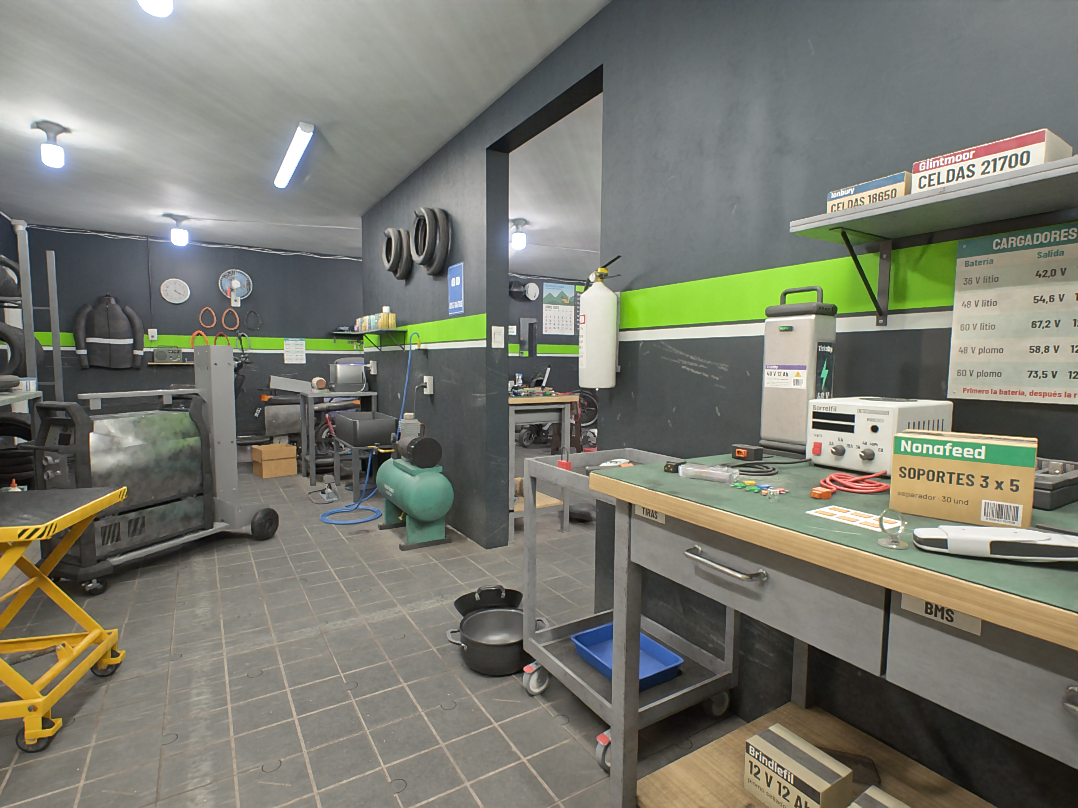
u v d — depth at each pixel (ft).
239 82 8.718
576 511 11.945
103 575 8.214
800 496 2.853
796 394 3.939
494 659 6.025
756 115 5.041
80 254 18.768
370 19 7.080
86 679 6.028
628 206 6.562
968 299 3.649
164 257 19.998
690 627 5.967
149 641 6.846
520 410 10.787
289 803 4.370
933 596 1.857
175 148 11.480
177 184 13.857
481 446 10.252
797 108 4.700
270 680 6.033
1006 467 2.281
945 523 2.390
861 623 2.195
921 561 1.929
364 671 6.220
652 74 6.143
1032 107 3.394
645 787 3.713
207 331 20.866
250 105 9.507
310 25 7.216
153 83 8.769
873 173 4.197
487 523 10.218
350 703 5.640
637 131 6.382
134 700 5.664
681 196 5.847
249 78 8.592
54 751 4.923
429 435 12.565
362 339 23.887
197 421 9.679
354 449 13.370
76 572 8.009
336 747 4.999
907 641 2.053
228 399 10.351
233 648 6.694
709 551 2.844
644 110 6.272
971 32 3.642
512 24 7.165
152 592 8.278
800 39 4.654
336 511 12.621
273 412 17.643
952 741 3.889
